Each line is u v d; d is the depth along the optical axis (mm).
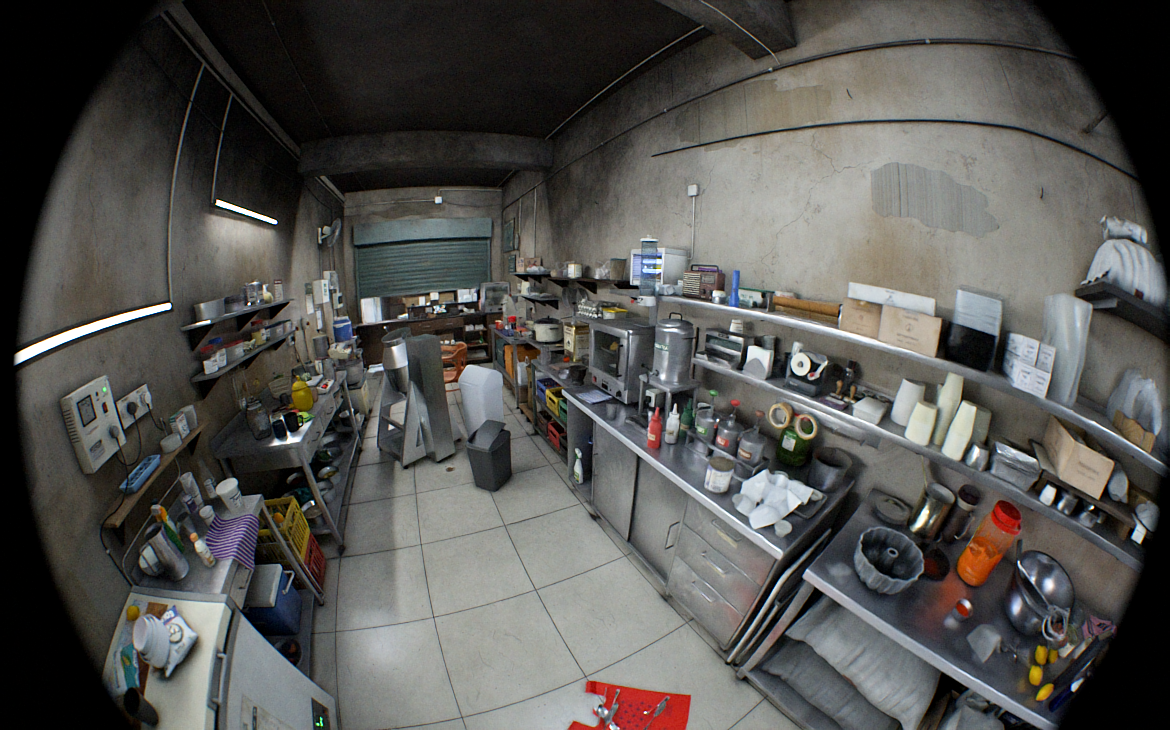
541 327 3405
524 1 1031
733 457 1286
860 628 716
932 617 438
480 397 2901
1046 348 283
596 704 958
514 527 2078
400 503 2158
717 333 1524
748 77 1206
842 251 1129
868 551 759
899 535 708
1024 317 447
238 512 776
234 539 646
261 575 838
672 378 1651
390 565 1583
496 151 3193
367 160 2513
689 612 1349
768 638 888
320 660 832
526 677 1071
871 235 986
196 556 472
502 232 5914
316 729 400
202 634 235
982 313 544
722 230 1713
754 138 1351
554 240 3788
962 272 664
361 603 1261
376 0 688
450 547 1828
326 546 1571
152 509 353
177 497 603
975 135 403
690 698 957
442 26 1126
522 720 855
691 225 1915
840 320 968
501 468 2480
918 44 384
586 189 2961
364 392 3403
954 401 624
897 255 904
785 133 1186
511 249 5376
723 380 1901
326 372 2165
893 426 827
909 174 742
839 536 874
